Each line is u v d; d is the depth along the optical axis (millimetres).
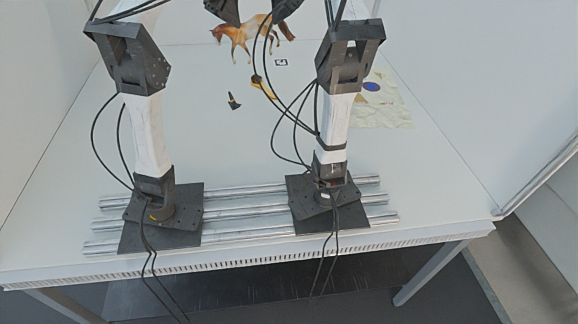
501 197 822
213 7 712
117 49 508
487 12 816
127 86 538
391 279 1315
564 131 638
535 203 1693
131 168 904
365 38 473
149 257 660
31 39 917
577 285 1486
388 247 787
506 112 784
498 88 803
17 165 825
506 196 805
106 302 1219
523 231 1754
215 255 720
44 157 928
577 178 1433
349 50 536
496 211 801
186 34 1449
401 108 1147
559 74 639
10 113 812
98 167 904
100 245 700
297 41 1535
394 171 920
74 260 697
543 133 687
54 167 899
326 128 635
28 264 686
